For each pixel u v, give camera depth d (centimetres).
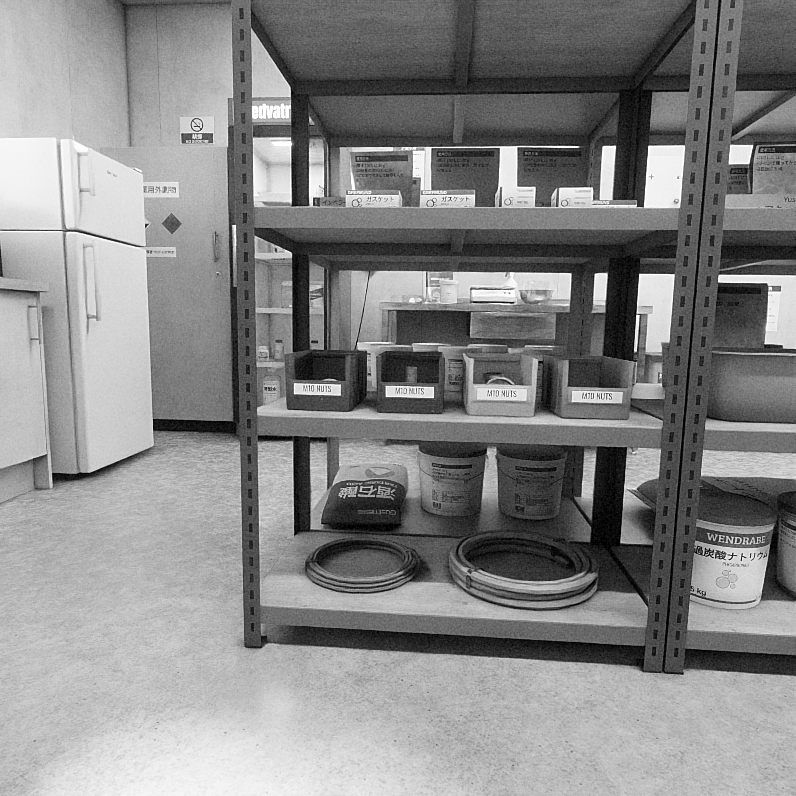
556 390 128.0
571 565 148.0
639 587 138.1
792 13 117.1
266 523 205.5
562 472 186.8
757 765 95.5
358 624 124.6
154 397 365.6
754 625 121.2
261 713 106.0
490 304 318.2
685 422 113.3
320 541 163.2
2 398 214.6
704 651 129.0
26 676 115.6
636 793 89.3
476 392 123.6
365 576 141.2
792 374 118.3
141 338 291.7
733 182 180.9
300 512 170.6
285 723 103.5
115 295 267.7
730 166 179.5
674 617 118.5
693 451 113.8
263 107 317.8
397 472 199.3
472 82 150.9
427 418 120.0
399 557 153.1
